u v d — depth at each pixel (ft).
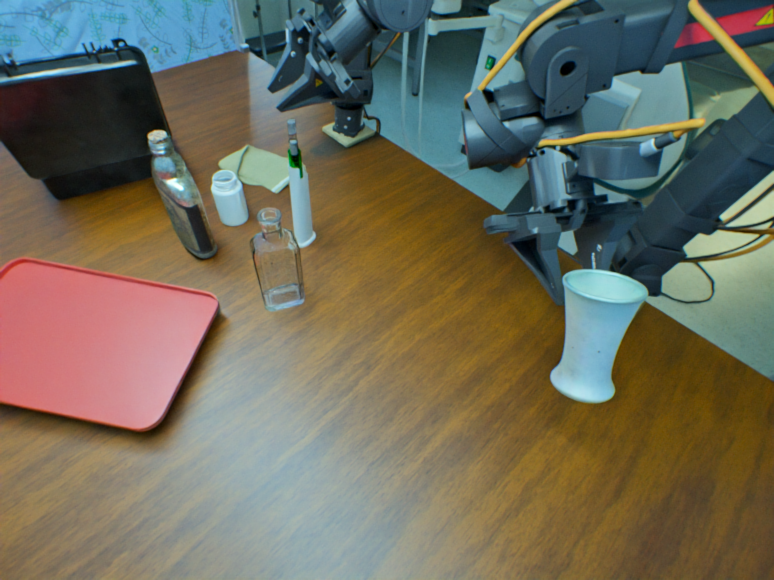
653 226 1.643
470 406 1.713
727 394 1.823
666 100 3.817
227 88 3.261
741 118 1.358
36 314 1.729
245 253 2.171
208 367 1.750
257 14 6.858
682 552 1.425
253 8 9.097
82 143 2.012
